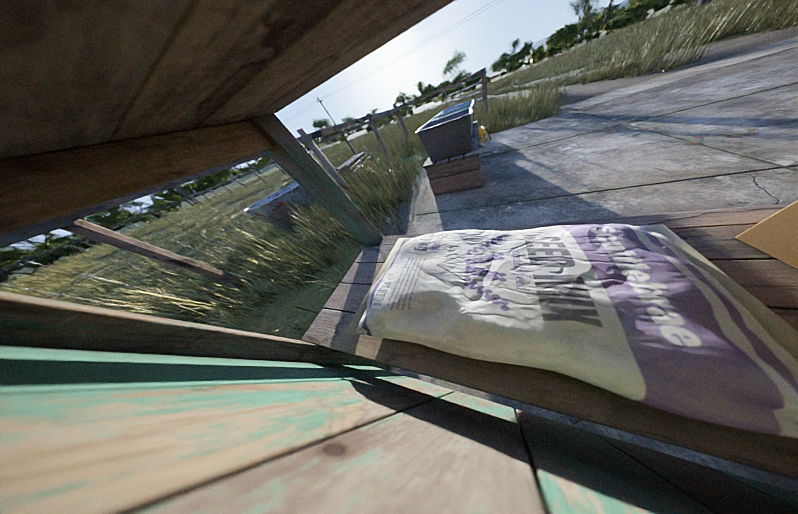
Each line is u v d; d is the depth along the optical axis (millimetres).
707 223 331
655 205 812
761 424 137
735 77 1597
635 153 1177
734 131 1035
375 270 533
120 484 63
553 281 241
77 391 109
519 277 261
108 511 56
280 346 330
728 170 834
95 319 181
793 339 179
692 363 152
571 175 1214
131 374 146
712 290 192
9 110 114
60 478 61
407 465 111
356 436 130
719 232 312
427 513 80
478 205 1293
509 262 287
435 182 1549
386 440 134
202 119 245
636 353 172
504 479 119
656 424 187
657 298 191
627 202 877
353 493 82
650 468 209
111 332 187
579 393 220
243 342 283
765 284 243
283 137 367
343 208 503
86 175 190
